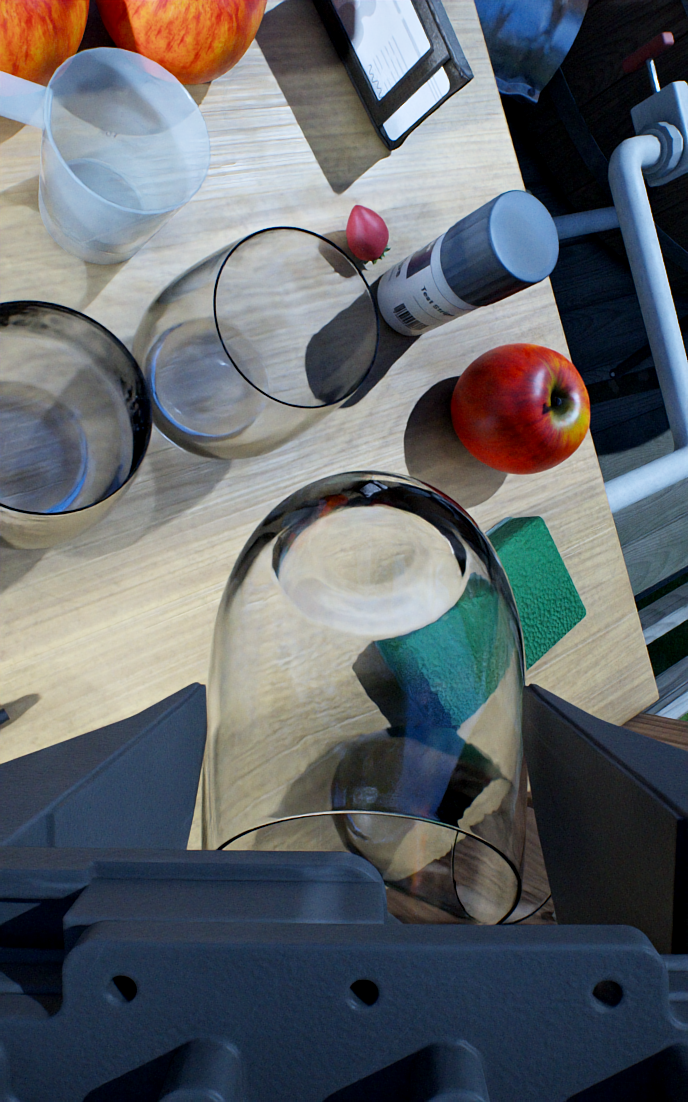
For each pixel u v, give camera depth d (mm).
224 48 313
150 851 76
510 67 1198
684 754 108
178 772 135
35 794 92
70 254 326
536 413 375
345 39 382
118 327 336
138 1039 61
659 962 60
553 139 1527
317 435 385
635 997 60
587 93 1417
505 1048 61
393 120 391
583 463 478
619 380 1438
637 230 986
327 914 67
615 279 1726
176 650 348
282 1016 61
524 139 1592
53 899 74
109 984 61
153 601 343
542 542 417
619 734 118
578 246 1668
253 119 368
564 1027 60
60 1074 61
